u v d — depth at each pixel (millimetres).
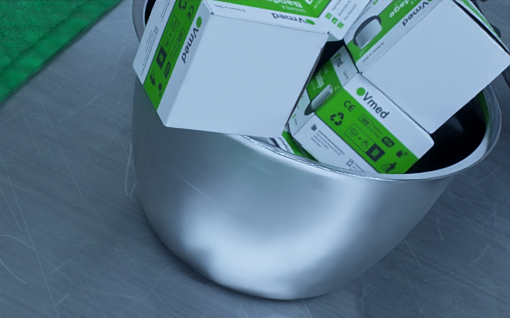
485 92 527
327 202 460
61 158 557
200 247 499
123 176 561
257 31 409
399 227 492
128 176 563
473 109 527
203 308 507
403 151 515
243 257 491
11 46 610
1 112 571
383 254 514
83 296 490
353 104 506
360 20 524
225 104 425
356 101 506
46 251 505
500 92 747
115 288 500
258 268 495
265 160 450
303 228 471
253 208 468
